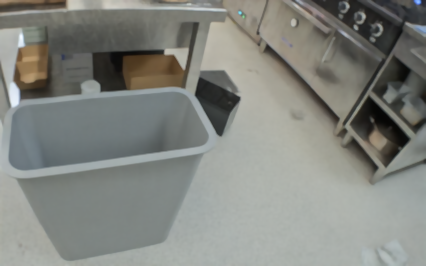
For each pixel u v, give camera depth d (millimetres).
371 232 1379
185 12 778
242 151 1685
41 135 878
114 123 940
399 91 1556
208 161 1594
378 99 1496
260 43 2658
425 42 1152
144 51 1146
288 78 2370
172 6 768
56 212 798
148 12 747
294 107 2082
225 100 1654
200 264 1175
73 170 660
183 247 1222
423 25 1314
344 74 1706
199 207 1378
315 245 1297
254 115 1942
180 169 819
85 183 735
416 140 1317
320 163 1704
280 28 2225
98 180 742
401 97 1560
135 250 1182
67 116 863
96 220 899
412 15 1311
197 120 873
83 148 969
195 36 879
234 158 1637
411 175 1744
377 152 1583
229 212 1380
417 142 1348
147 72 1125
